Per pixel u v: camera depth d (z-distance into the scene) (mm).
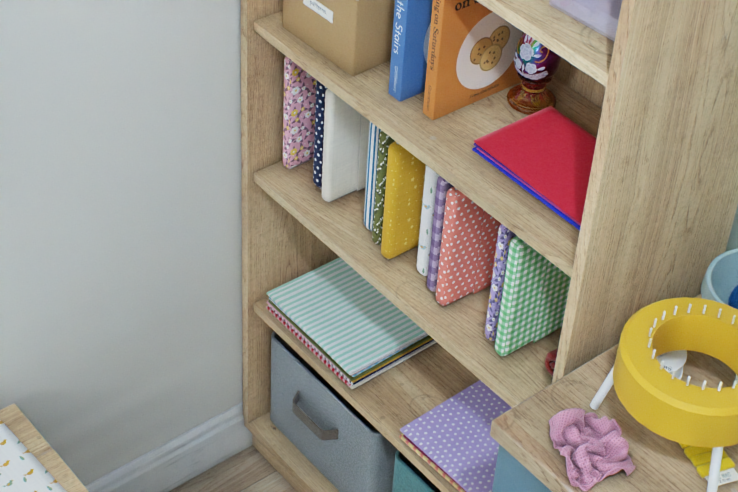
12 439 2404
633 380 1768
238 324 2793
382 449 2657
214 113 2448
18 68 2137
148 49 2280
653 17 1699
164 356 2701
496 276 2171
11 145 2205
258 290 2731
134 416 2738
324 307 2676
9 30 2091
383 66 2276
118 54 2246
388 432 2519
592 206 1849
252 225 2620
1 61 2111
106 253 2459
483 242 2270
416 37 2150
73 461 2693
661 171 1906
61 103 2224
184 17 2292
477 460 2446
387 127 2166
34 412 2553
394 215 2321
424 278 2366
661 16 1709
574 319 1968
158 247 2534
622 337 1815
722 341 1857
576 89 2254
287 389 2822
